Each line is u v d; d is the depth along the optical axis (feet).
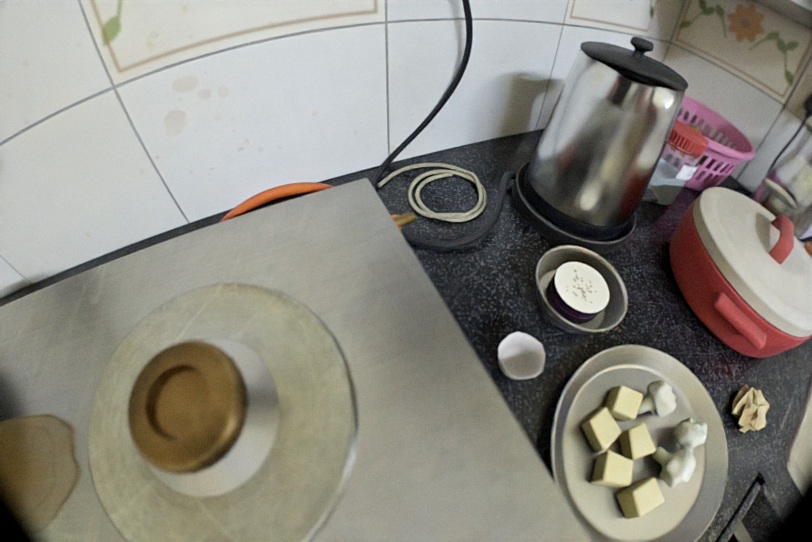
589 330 0.782
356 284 0.698
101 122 0.757
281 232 0.806
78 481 0.336
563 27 1.278
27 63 0.496
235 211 1.179
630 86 0.670
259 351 0.579
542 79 1.480
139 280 0.683
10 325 0.532
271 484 0.411
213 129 0.991
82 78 0.636
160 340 0.575
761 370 0.692
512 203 1.290
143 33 0.662
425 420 0.499
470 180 1.384
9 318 0.546
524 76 1.420
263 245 0.774
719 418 0.583
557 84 1.548
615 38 1.449
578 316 0.855
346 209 0.866
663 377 0.745
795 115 1.003
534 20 1.197
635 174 0.863
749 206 0.862
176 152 0.975
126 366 0.523
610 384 0.755
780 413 0.566
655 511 0.492
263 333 0.607
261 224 0.826
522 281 1.019
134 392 0.412
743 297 0.664
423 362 0.575
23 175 0.677
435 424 0.494
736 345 0.725
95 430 0.414
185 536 0.324
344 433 0.479
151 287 0.671
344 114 1.195
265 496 0.396
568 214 1.058
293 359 0.572
